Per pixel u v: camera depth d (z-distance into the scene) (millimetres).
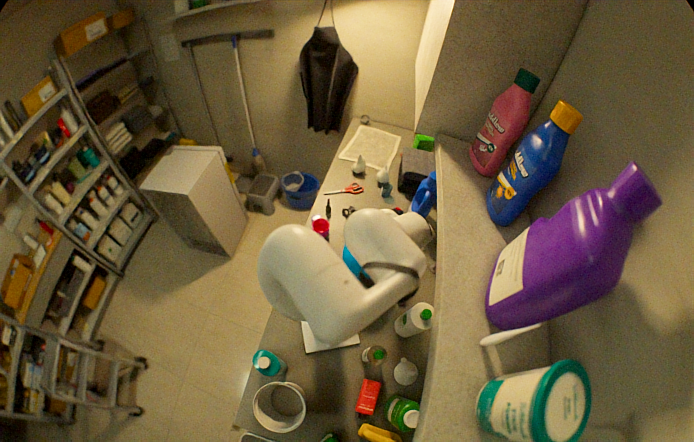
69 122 748
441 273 350
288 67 1335
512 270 275
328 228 972
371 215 331
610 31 125
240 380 1342
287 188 1981
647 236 135
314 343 751
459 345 284
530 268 232
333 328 236
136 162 1566
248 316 1609
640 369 94
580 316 235
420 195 957
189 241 1691
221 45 1204
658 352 76
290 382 670
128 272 1628
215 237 1538
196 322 1518
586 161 268
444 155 518
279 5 954
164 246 1832
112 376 909
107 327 1304
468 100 485
